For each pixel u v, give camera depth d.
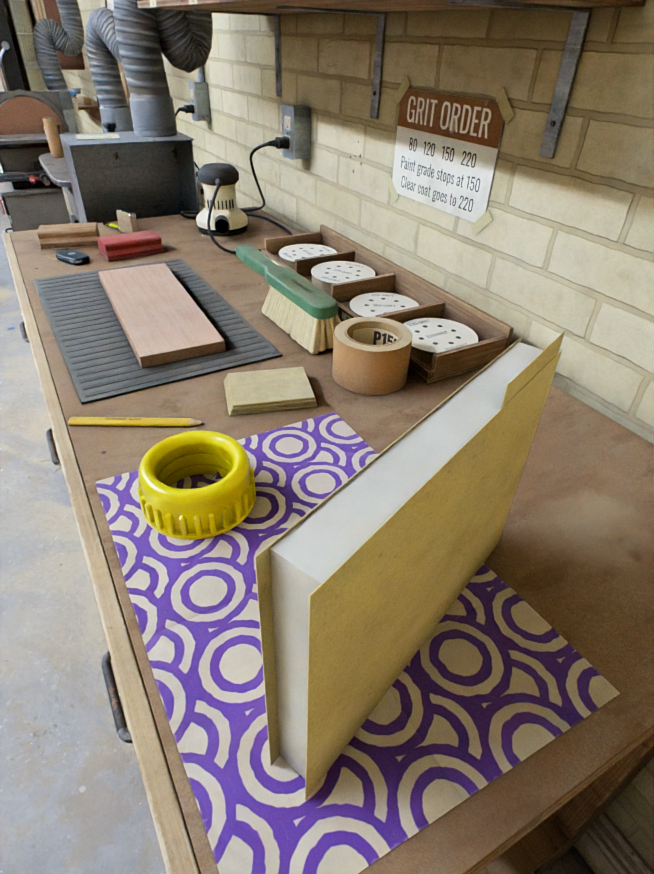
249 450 0.649
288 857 0.330
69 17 2.627
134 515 0.557
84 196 1.466
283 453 0.646
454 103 0.851
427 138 0.923
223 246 1.263
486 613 0.474
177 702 0.404
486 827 0.346
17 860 1.031
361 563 0.254
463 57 0.815
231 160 1.707
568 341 0.790
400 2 0.659
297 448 0.655
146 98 1.325
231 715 0.397
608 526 0.566
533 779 0.370
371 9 0.860
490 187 0.834
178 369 0.793
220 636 0.449
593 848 1.023
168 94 1.356
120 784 1.140
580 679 0.428
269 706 0.323
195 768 0.367
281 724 0.343
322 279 1.014
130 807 1.107
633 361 0.710
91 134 1.380
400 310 0.886
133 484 0.595
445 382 0.793
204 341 0.824
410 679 0.423
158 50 1.291
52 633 1.417
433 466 0.294
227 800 0.353
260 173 1.548
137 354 0.794
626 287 0.691
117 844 1.056
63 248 1.216
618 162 0.656
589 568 0.520
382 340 0.803
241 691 0.412
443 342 0.827
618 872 0.981
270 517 0.560
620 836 0.975
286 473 0.617
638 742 0.414
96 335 0.872
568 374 0.806
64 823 1.081
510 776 0.371
